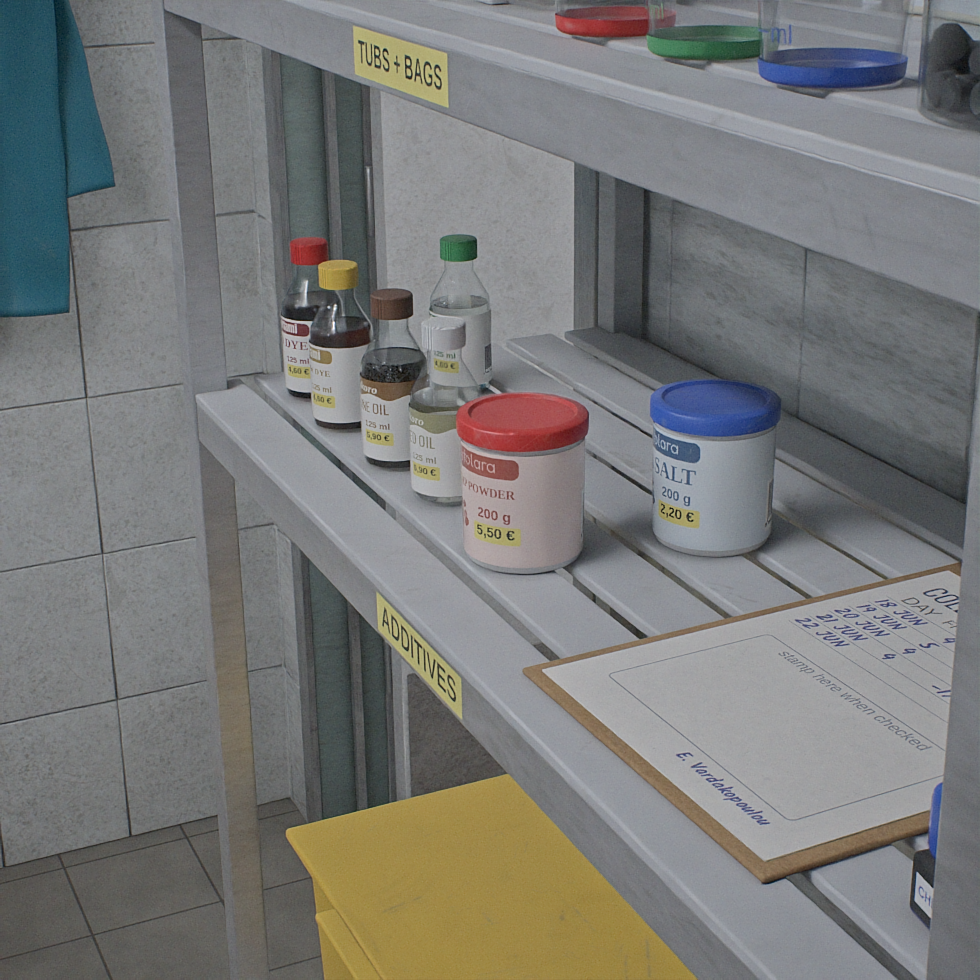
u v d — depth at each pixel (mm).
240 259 2684
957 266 543
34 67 2371
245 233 2674
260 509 2835
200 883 2804
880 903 770
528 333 2720
